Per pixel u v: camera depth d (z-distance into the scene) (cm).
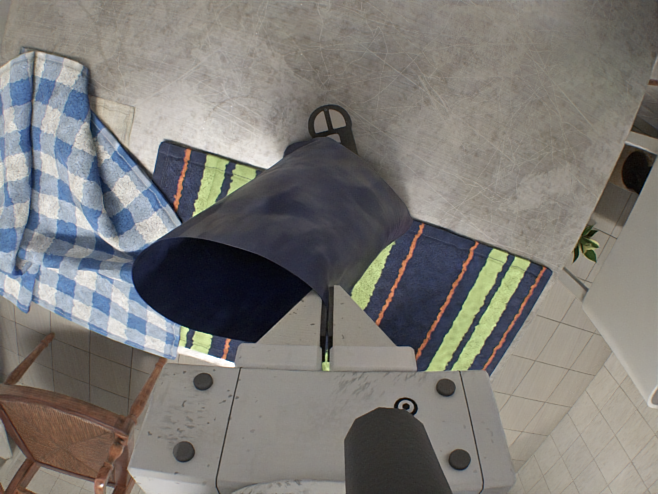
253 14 30.2
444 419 11.4
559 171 34.6
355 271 21.6
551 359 162.3
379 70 31.8
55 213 36.6
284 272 29.3
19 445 129.7
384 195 28.6
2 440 166.7
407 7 29.7
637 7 27.9
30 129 32.8
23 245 35.5
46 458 131.1
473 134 33.7
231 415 11.6
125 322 41.2
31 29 29.9
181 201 36.2
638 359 66.7
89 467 130.6
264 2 29.8
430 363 42.8
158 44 31.1
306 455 10.6
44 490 175.5
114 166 34.8
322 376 12.8
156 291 23.6
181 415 11.5
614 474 133.0
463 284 39.0
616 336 75.2
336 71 32.0
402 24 30.3
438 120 33.3
